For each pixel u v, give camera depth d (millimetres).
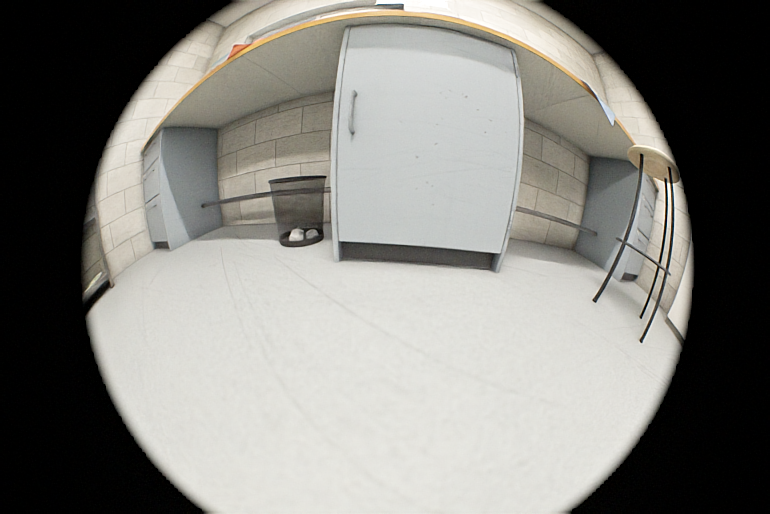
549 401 164
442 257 610
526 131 749
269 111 774
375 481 105
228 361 215
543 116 573
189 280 405
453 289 479
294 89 626
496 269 574
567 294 450
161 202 486
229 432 111
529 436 125
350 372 249
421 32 230
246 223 1145
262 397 180
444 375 248
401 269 574
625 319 261
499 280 534
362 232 547
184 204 696
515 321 355
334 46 328
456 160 435
